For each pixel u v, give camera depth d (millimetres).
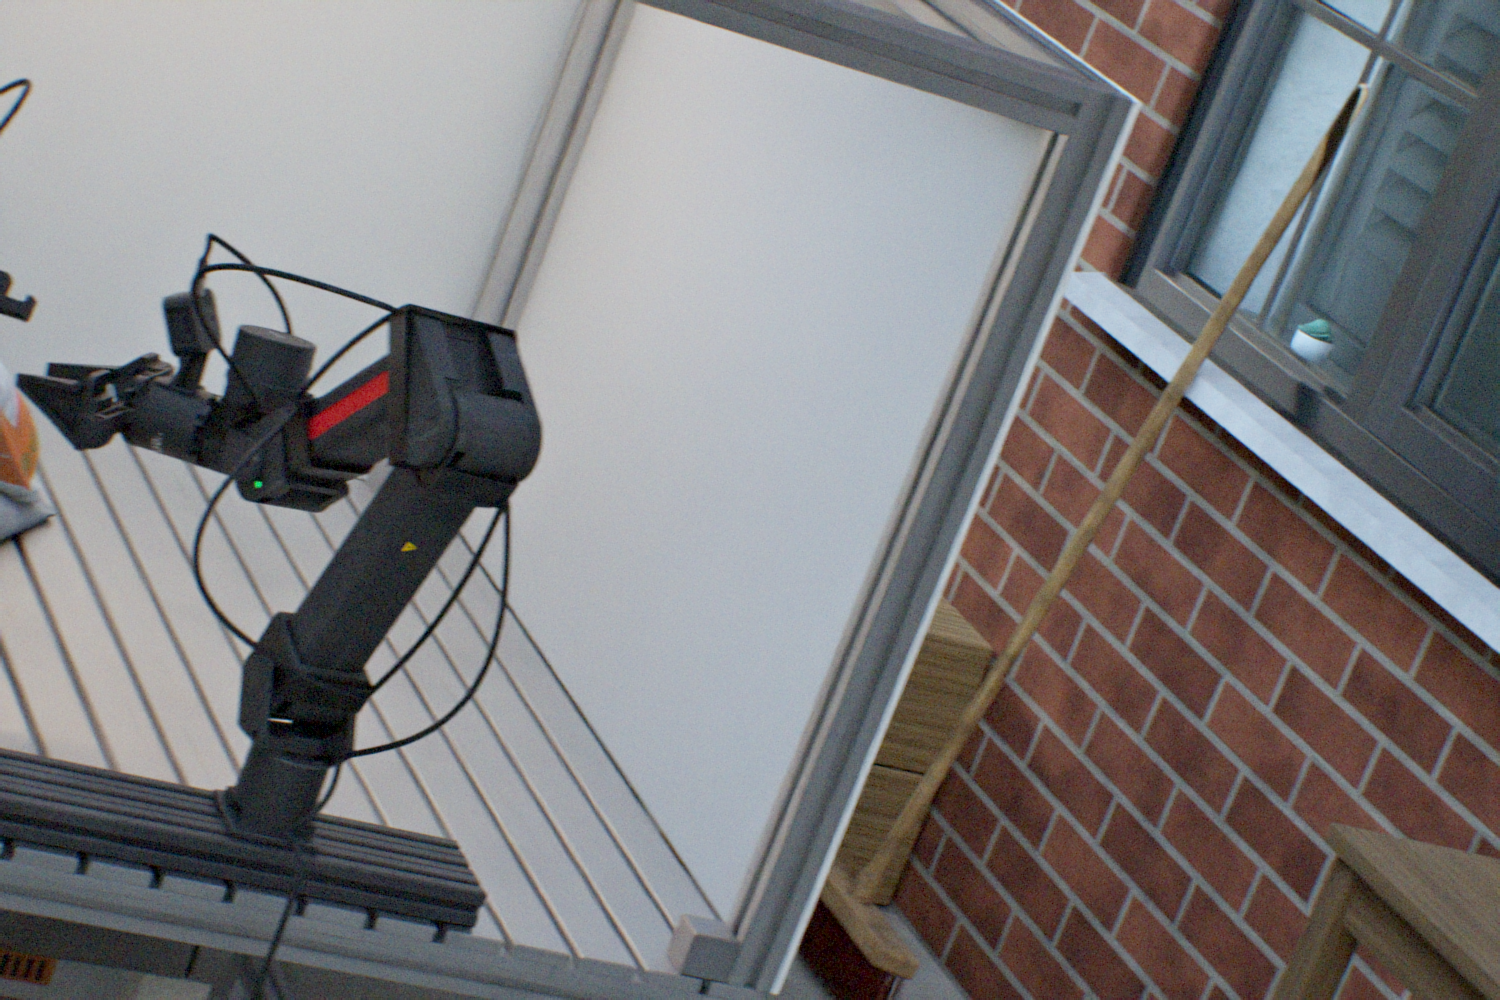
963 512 2994
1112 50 5469
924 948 5396
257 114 3770
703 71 3630
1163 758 4991
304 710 2930
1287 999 3868
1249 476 4956
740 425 3389
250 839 2927
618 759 3457
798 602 3215
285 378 3036
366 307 3881
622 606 3523
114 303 3796
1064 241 2934
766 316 3391
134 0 3690
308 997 4317
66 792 2888
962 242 3102
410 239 3869
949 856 5394
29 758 2921
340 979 4322
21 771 2893
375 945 2982
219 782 3092
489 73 3831
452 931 2989
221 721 3212
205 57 3733
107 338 3807
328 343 3883
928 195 3172
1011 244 2949
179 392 3065
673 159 3646
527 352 3859
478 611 3705
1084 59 5530
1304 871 4681
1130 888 4994
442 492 2799
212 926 2939
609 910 3144
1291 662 4793
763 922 3075
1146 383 5211
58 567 3405
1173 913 4899
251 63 3749
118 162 3744
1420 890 3750
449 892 2988
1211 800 4879
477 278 3908
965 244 3096
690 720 3346
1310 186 4961
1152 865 4962
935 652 5349
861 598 3030
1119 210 5363
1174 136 5280
